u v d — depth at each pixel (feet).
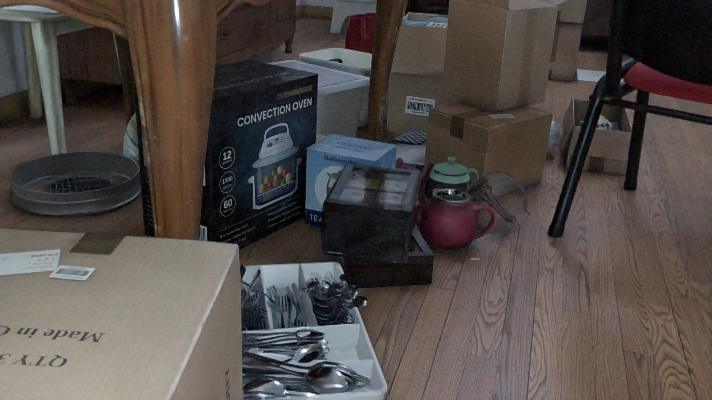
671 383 4.161
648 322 4.789
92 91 9.723
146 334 2.175
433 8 15.064
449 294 5.012
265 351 4.087
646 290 5.209
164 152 2.844
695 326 4.771
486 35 6.781
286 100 5.516
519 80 6.965
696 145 8.757
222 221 5.247
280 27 12.242
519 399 3.954
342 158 5.662
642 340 4.578
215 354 2.454
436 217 5.519
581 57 14.090
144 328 2.205
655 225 6.350
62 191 6.268
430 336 4.501
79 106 9.042
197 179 2.981
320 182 5.820
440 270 5.344
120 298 2.364
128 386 1.938
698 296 5.162
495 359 4.301
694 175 7.689
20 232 2.786
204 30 2.685
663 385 4.139
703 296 5.166
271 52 13.011
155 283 2.470
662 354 4.439
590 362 4.320
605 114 8.665
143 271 2.547
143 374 1.991
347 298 4.374
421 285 5.114
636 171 7.039
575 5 11.301
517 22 6.666
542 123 6.946
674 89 5.422
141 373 1.994
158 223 3.043
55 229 5.679
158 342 2.138
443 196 5.746
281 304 4.757
